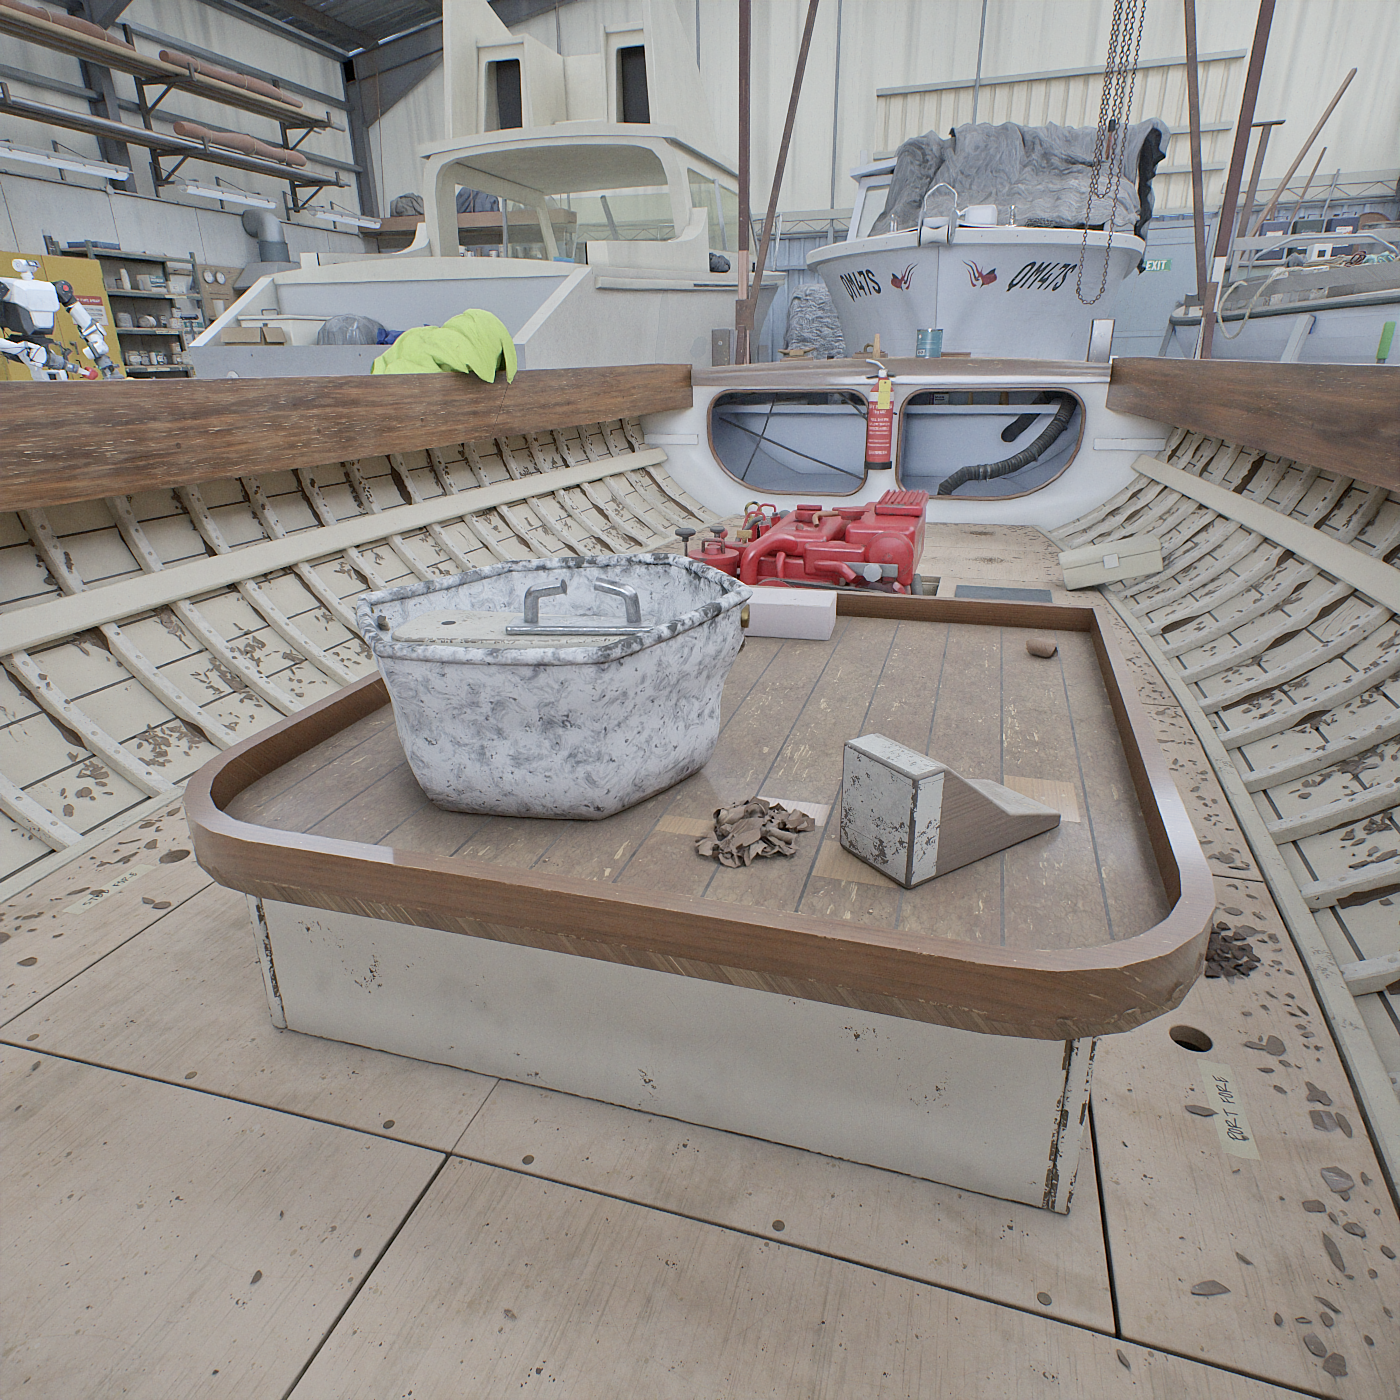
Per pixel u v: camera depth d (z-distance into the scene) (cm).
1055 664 104.5
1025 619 117.5
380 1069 77.3
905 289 570.3
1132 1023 51.2
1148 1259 60.8
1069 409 317.9
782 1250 61.5
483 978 72.4
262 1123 72.3
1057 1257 61.0
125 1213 65.3
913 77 1046.7
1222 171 989.6
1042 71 1011.2
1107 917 58.8
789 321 1098.5
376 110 1218.2
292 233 1120.0
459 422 209.6
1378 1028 83.6
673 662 68.2
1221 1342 56.0
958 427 365.3
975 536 283.1
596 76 693.3
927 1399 53.1
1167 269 1014.0
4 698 125.1
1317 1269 60.3
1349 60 937.9
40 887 104.7
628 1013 69.2
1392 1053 80.6
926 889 62.0
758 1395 53.3
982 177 678.0
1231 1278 59.7
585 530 268.7
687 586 84.3
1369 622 140.7
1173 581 210.6
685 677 70.4
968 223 560.4
